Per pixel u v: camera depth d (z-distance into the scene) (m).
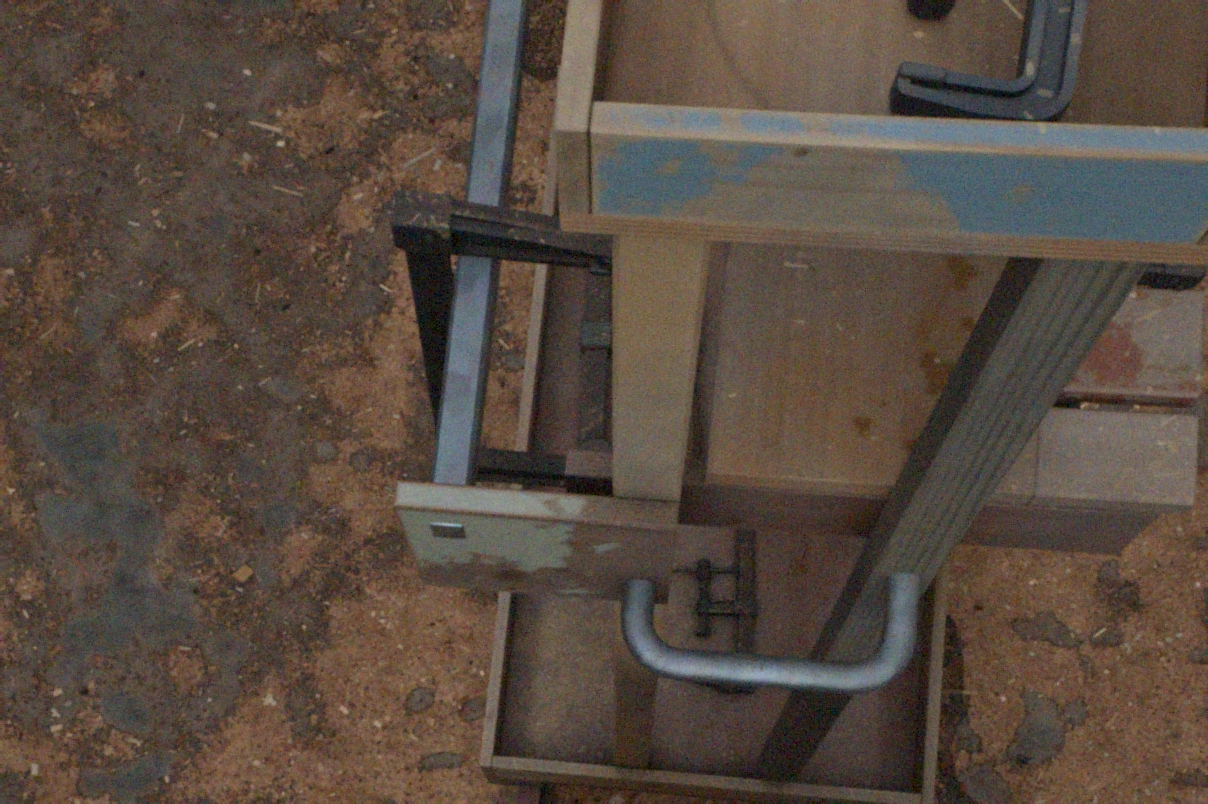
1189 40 0.540
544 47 2.030
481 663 1.874
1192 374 0.865
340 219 1.999
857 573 0.974
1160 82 0.538
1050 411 0.866
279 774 1.860
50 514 1.942
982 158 0.486
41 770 1.878
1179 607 1.839
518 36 0.893
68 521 1.939
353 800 1.849
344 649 1.887
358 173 2.010
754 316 0.887
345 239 1.994
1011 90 0.526
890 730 1.647
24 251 2.015
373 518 1.918
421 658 1.879
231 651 1.894
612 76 0.550
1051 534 0.913
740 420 0.875
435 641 1.882
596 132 0.492
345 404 1.950
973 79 0.527
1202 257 0.531
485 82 0.888
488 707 1.615
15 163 2.040
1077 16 0.531
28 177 2.035
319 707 1.874
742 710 1.660
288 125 2.029
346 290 1.980
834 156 0.492
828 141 0.486
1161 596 1.842
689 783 1.587
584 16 0.499
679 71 0.549
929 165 0.492
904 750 1.642
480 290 0.863
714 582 1.690
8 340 1.991
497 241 0.858
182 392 1.965
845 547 1.689
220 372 1.967
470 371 0.854
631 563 0.876
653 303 0.606
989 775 1.812
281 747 1.867
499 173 0.876
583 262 0.863
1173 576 1.846
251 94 2.041
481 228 0.842
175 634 1.903
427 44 2.040
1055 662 1.834
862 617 0.990
